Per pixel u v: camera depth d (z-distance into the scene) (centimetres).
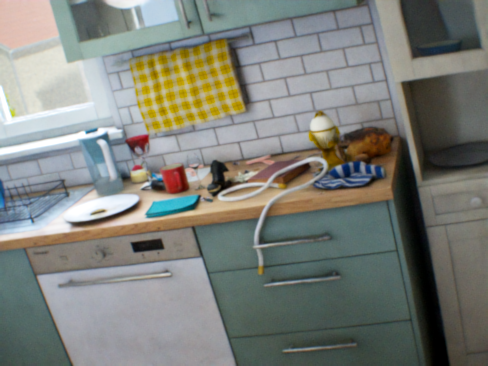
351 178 237.2
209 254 244.1
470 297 252.9
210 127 293.5
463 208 243.1
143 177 293.7
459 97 267.7
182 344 258.1
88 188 304.1
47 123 318.8
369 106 278.3
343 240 233.4
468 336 258.0
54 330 267.5
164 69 281.5
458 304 253.8
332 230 233.0
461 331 257.0
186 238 243.4
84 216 262.4
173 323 255.8
